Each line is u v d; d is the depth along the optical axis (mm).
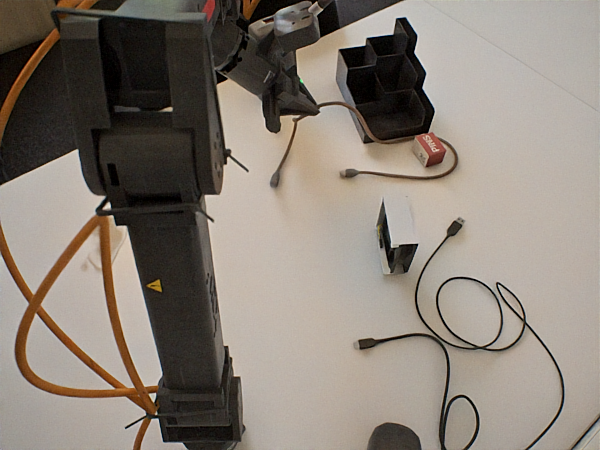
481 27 1023
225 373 456
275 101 574
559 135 830
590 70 946
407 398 571
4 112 386
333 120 841
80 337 608
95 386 573
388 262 671
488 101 877
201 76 280
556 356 603
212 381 422
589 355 604
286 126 831
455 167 778
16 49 2126
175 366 409
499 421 557
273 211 726
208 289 374
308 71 917
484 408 566
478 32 1012
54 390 360
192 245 338
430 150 763
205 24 278
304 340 611
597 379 587
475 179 769
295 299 644
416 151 791
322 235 703
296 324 623
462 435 548
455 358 600
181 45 273
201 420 445
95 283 652
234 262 675
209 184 308
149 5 311
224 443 486
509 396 574
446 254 688
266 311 633
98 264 669
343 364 594
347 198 743
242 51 535
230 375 466
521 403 569
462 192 753
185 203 311
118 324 354
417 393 575
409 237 604
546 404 569
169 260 344
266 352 601
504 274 670
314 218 720
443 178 769
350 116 848
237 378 468
